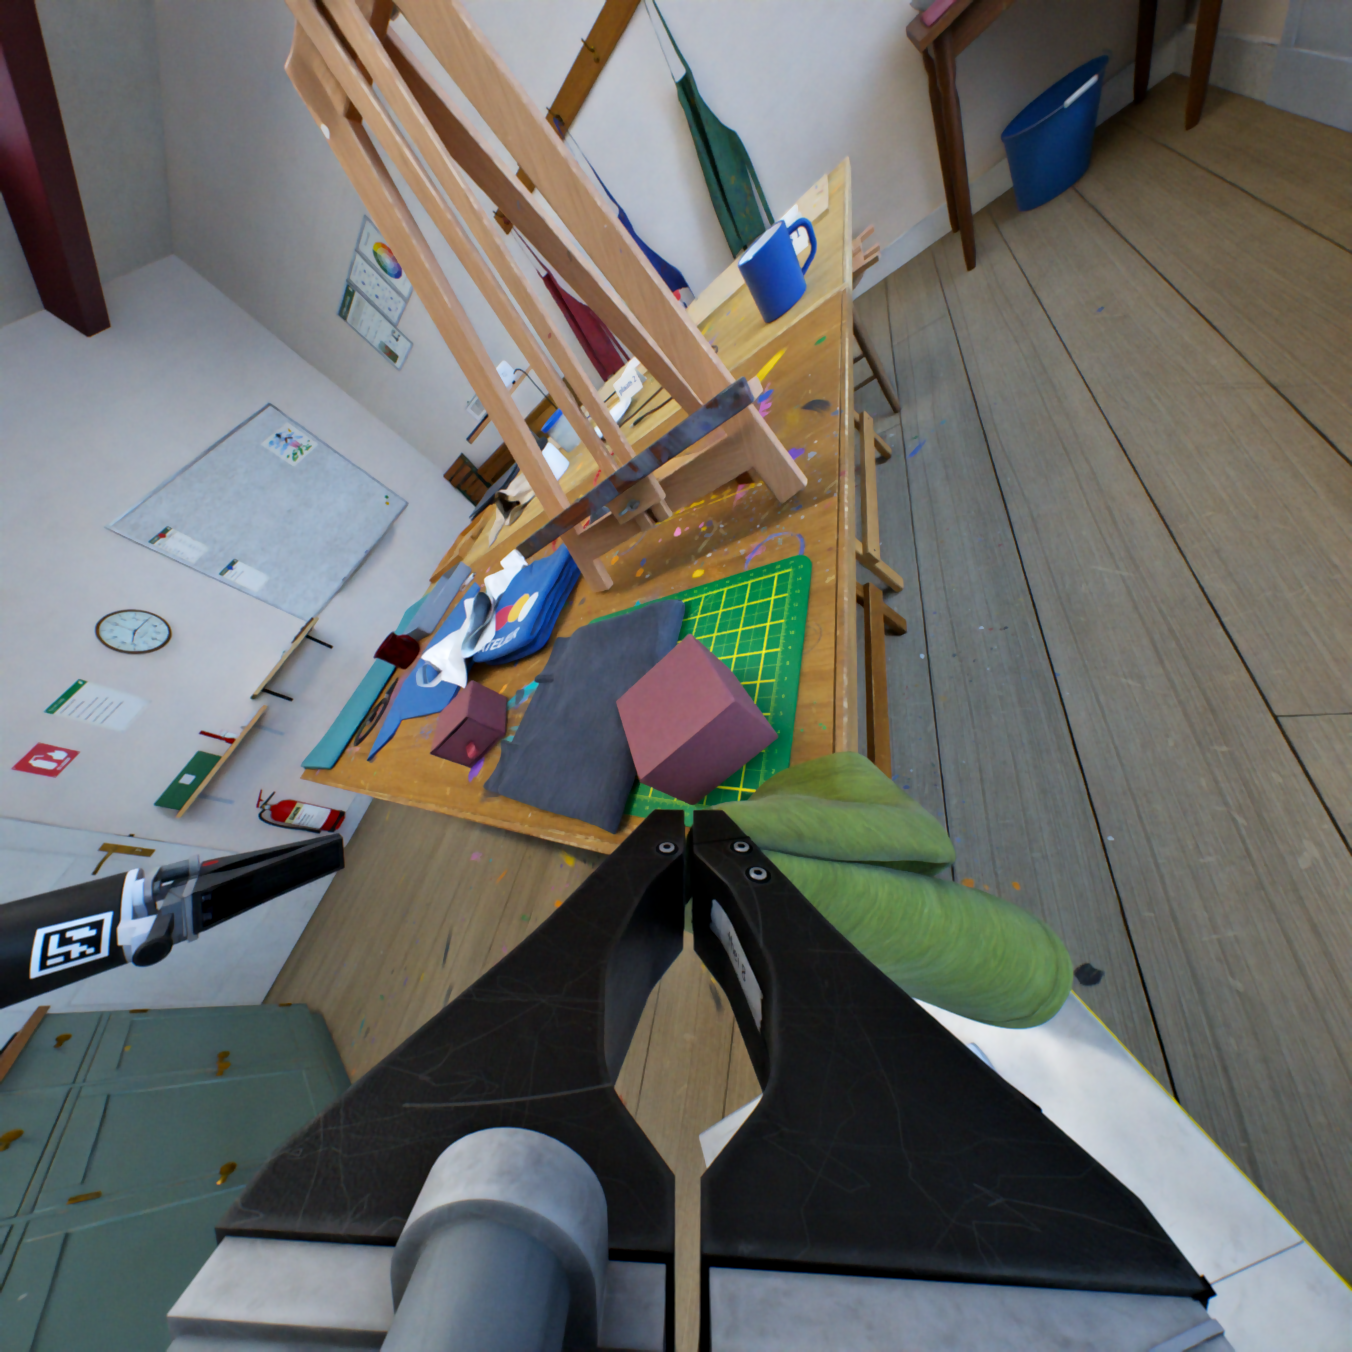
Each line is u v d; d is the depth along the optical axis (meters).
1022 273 1.420
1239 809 0.560
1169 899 0.559
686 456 0.505
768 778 0.235
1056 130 1.383
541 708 0.465
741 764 0.247
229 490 2.760
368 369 3.176
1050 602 0.839
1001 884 0.672
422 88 0.288
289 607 2.899
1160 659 0.689
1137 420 0.915
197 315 2.788
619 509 0.399
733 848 0.092
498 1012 0.054
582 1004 0.055
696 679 0.237
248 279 2.786
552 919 0.071
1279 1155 0.432
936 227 1.895
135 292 2.585
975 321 1.449
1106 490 0.881
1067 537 0.883
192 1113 1.163
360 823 2.976
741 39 1.594
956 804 0.766
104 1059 1.267
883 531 1.223
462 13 0.235
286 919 2.531
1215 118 1.221
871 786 0.209
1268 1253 0.208
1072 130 1.382
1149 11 1.342
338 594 3.141
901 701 0.930
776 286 0.601
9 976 0.208
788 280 0.598
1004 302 1.402
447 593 1.178
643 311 0.301
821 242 0.697
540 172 0.268
